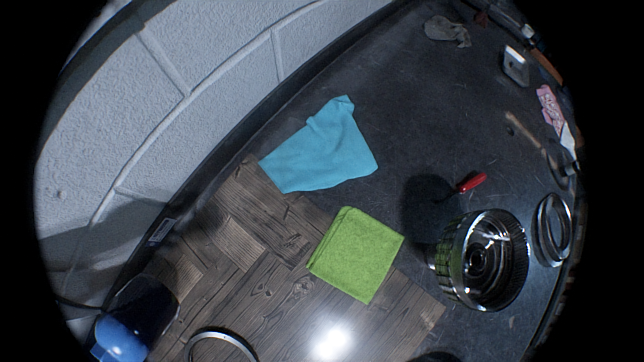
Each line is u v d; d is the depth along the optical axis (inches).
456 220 12.00
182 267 17.31
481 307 8.81
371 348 15.31
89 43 4.60
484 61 23.72
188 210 18.68
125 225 12.86
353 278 16.69
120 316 5.59
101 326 4.91
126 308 5.98
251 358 14.63
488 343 14.54
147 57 7.65
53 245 7.13
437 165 19.42
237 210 18.59
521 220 17.66
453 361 14.44
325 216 18.31
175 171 14.88
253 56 13.76
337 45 20.91
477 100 21.60
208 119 14.56
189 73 10.53
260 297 16.68
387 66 22.72
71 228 8.27
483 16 25.27
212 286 16.90
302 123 20.75
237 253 17.64
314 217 18.31
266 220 18.32
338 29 19.45
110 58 5.99
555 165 19.27
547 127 20.88
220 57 11.55
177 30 7.92
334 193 18.92
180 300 16.52
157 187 14.07
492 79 22.74
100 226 10.58
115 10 4.15
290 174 19.36
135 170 11.42
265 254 17.60
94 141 7.66
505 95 22.05
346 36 20.88
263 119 19.97
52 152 5.52
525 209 17.94
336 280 16.62
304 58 18.96
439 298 16.26
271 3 11.12
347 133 19.16
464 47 24.35
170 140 12.63
